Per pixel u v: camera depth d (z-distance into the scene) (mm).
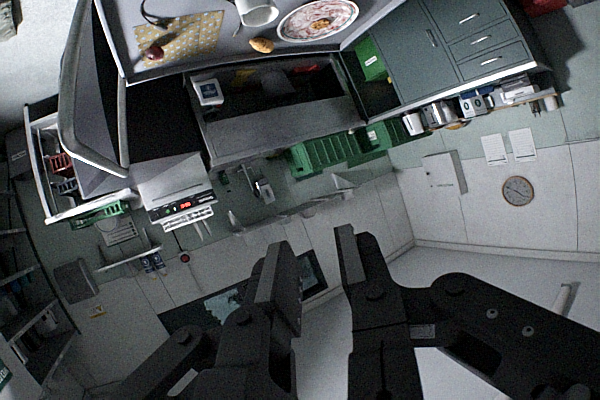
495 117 1816
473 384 995
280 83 2025
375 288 60
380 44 1754
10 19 419
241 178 2338
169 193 1580
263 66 1876
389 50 1715
